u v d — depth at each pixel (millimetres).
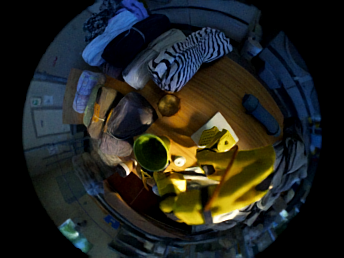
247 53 475
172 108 237
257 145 210
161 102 237
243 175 52
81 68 697
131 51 159
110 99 259
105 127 222
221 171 127
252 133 215
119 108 196
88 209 713
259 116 164
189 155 291
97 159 656
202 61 184
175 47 139
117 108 195
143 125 286
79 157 470
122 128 229
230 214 146
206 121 261
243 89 204
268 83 498
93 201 1095
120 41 105
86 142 2049
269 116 139
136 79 248
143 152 249
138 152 231
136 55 197
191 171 296
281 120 143
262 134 198
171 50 140
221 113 244
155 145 317
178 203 70
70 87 306
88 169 469
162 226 294
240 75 196
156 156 277
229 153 102
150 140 279
